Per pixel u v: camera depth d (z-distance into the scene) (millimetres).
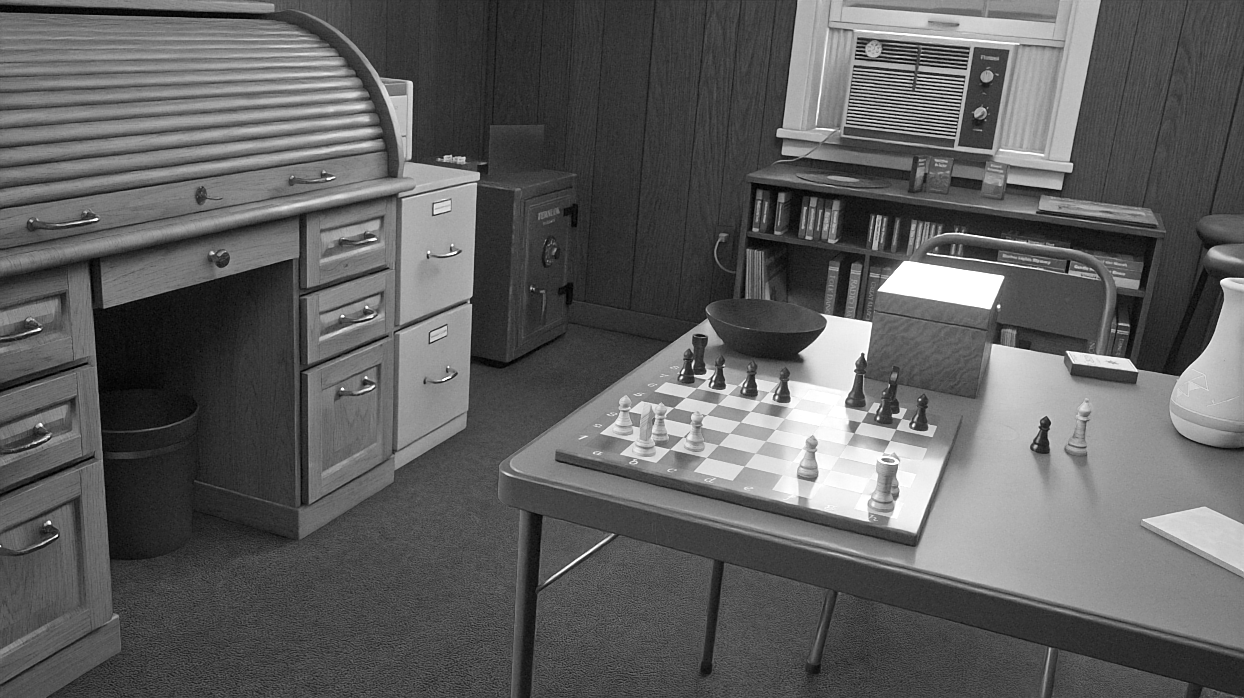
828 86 3805
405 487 2742
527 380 3575
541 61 4031
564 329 4002
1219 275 2566
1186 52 3259
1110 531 1123
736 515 1088
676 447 1206
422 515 2605
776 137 3777
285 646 2053
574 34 3958
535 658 2080
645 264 4074
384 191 2427
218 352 2395
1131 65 3321
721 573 2019
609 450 1183
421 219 2718
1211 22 3217
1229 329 1363
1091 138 3411
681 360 1504
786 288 3835
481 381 3530
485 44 4083
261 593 2221
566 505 1128
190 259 1966
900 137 3520
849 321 1826
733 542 1067
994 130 3410
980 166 3540
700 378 1437
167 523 2314
